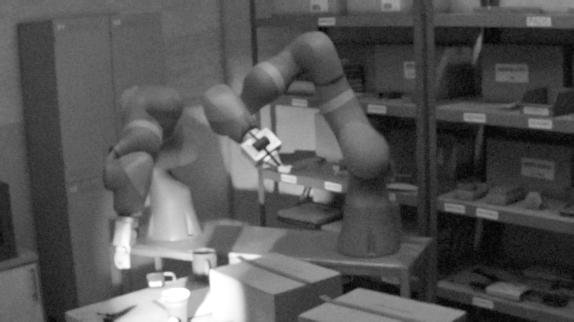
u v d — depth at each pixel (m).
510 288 3.293
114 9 4.547
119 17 4.095
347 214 3.027
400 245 3.065
